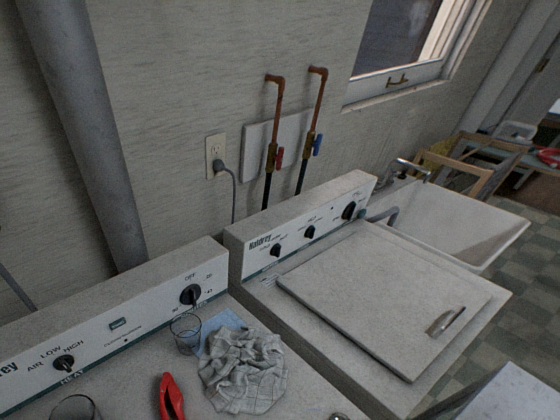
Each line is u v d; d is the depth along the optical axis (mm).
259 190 1016
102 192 587
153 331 783
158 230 851
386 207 1487
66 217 662
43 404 662
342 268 942
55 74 436
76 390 685
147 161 697
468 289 879
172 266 721
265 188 940
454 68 1338
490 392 792
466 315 812
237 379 653
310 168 1120
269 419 640
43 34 401
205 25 591
